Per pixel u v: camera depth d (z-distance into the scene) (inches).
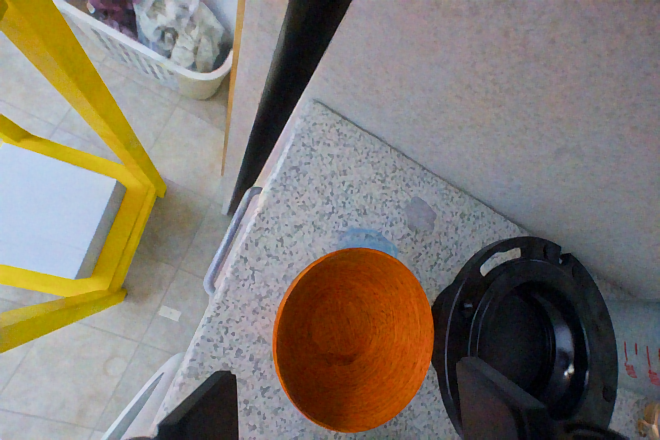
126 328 38.22
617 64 6.31
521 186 11.05
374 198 11.33
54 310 20.97
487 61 7.23
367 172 11.35
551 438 2.84
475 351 8.64
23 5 10.98
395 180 11.71
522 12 6.07
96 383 36.68
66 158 33.20
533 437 2.85
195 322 40.81
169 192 41.53
